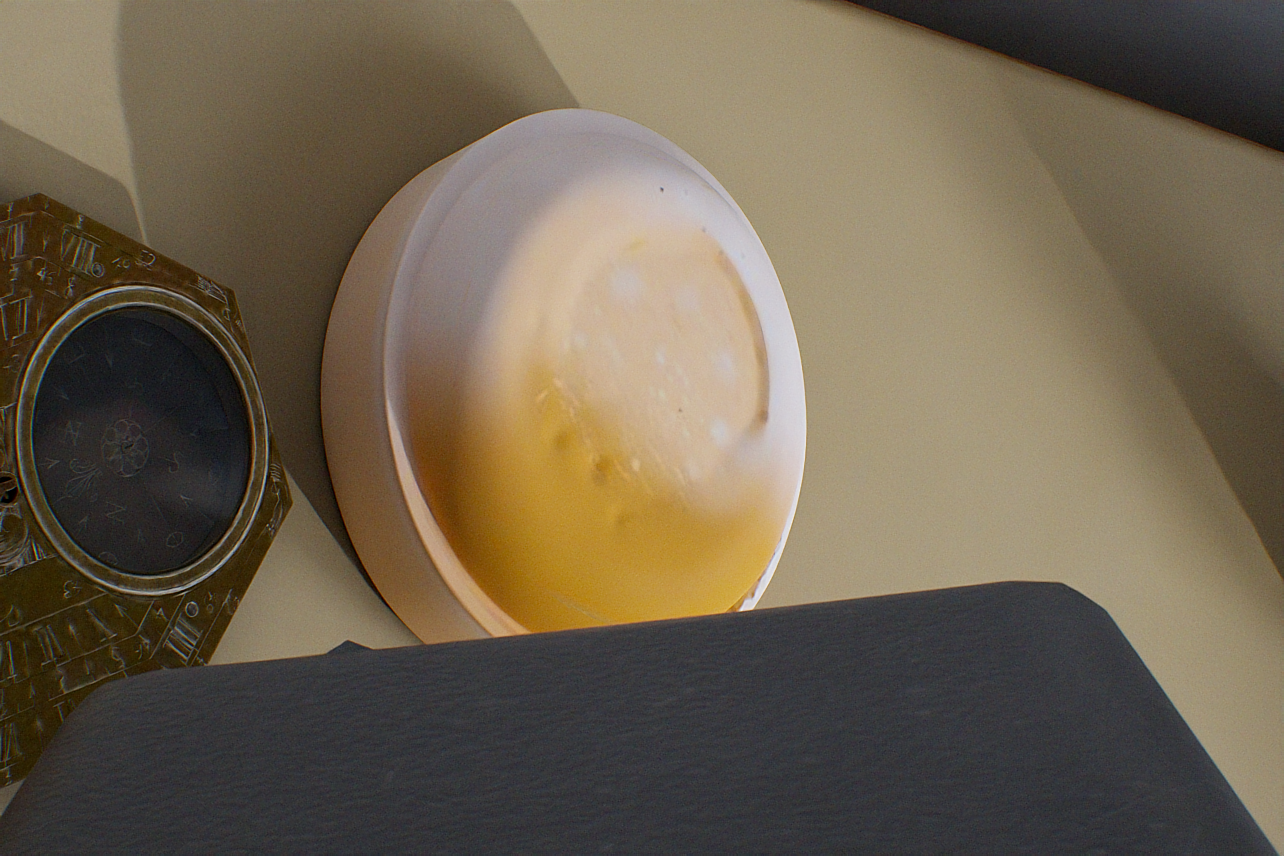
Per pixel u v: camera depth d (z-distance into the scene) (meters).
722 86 0.348
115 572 0.273
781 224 0.351
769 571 0.316
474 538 0.285
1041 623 0.059
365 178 0.310
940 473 0.364
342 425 0.295
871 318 0.360
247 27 0.303
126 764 0.056
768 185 0.351
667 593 0.296
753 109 0.351
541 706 0.057
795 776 0.051
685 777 0.051
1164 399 0.397
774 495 0.308
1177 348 0.400
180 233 0.293
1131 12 0.478
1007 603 0.061
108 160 0.289
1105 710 0.053
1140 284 0.397
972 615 0.060
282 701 0.059
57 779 0.056
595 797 0.051
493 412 0.283
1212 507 0.401
